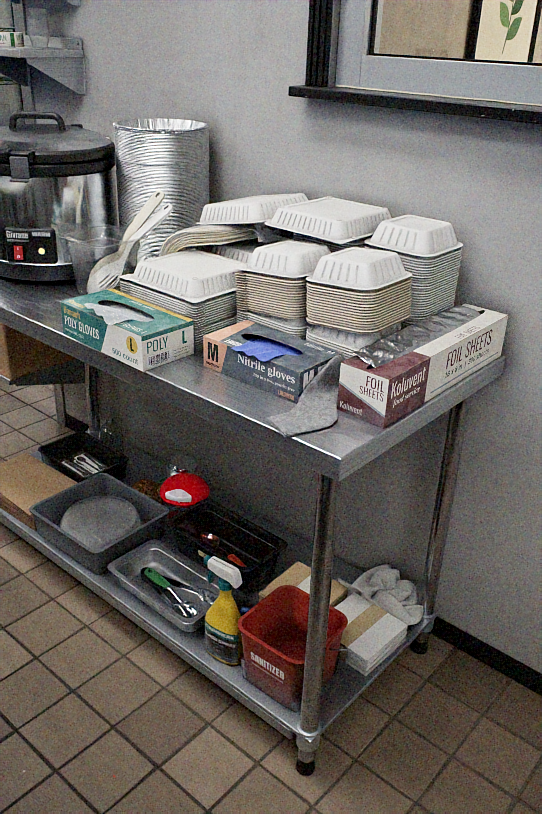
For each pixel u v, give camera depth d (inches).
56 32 90.34
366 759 66.92
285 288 59.32
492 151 59.92
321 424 50.95
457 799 63.77
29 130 73.41
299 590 69.43
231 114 76.48
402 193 66.47
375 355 53.15
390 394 50.63
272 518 93.05
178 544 83.01
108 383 107.66
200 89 78.15
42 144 70.88
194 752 66.98
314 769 65.47
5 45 86.75
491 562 73.07
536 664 73.46
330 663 66.60
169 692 72.93
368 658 68.26
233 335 58.92
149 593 77.79
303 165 72.59
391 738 69.03
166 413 100.67
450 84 61.22
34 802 62.13
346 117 67.73
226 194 80.52
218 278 63.07
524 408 65.38
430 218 65.45
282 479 89.45
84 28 86.85
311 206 65.63
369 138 66.87
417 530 78.02
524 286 61.79
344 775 65.41
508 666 75.67
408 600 77.13
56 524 87.70
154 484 92.91
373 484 80.02
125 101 86.26
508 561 71.71
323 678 66.66
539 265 60.39
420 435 73.79
